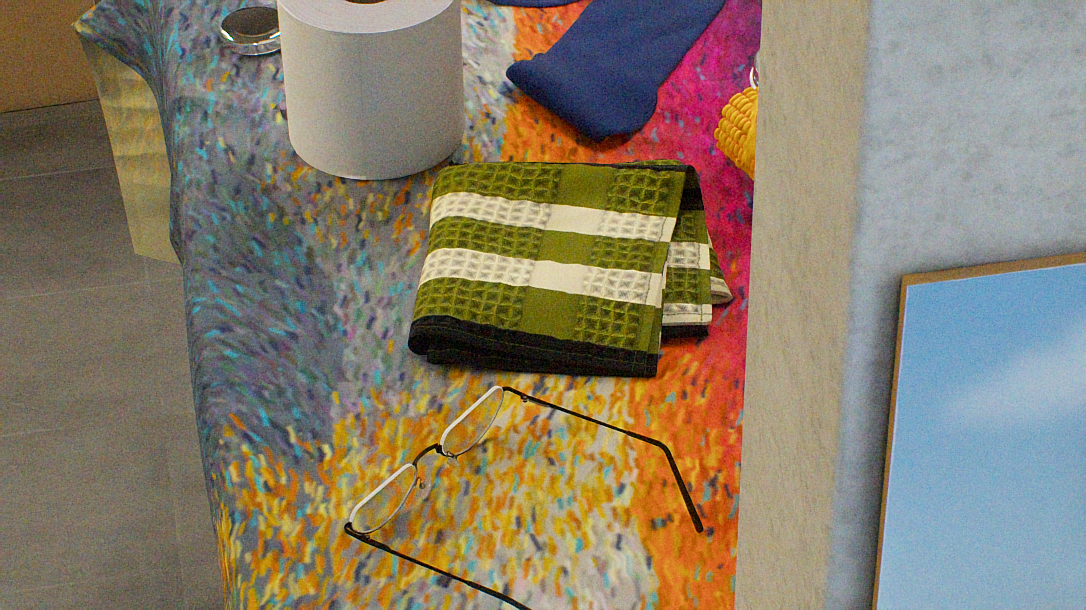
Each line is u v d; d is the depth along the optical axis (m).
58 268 2.762
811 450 0.922
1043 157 0.827
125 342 2.660
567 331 1.356
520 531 1.254
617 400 1.331
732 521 1.257
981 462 0.884
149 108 1.790
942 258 0.844
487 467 1.292
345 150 1.478
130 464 2.509
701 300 1.379
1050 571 0.925
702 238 1.422
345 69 1.443
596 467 1.289
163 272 2.754
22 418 2.566
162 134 1.795
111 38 1.710
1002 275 0.835
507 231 1.413
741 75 1.573
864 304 0.850
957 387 0.861
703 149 1.511
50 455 2.521
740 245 1.436
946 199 0.829
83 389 2.600
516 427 1.316
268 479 1.283
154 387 2.601
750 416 1.015
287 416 1.324
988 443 0.880
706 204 1.467
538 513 1.264
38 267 2.763
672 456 1.258
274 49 1.599
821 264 0.875
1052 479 0.896
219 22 1.629
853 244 0.835
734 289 1.404
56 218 2.834
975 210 0.835
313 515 1.265
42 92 2.997
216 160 1.504
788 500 0.968
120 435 2.543
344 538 1.251
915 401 0.861
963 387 0.861
